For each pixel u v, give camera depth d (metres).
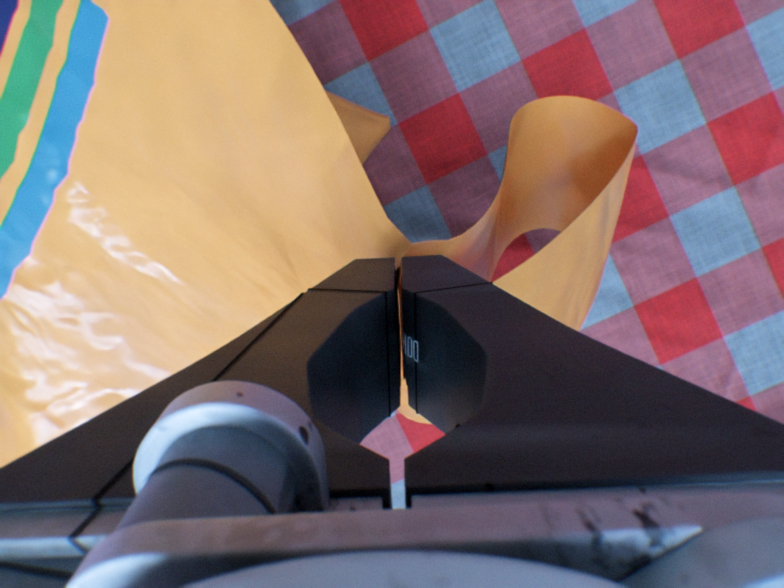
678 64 0.271
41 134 0.225
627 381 0.073
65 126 0.220
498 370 0.078
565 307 0.175
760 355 0.283
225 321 0.246
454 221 0.285
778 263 0.278
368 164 0.284
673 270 0.281
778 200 0.275
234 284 0.232
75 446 0.066
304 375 0.079
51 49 0.209
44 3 0.204
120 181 0.223
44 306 0.250
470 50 0.276
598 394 0.070
